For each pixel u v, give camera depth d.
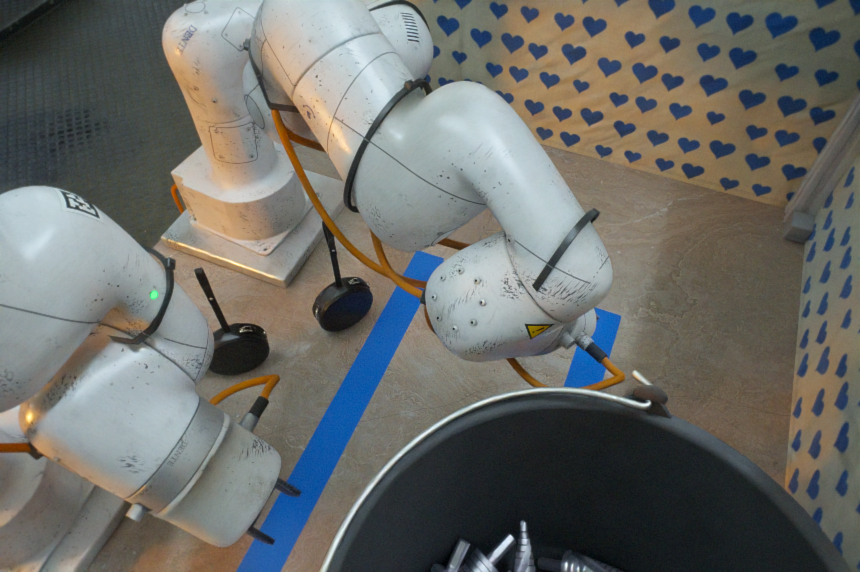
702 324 0.745
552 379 0.700
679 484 0.414
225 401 0.685
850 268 0.645
